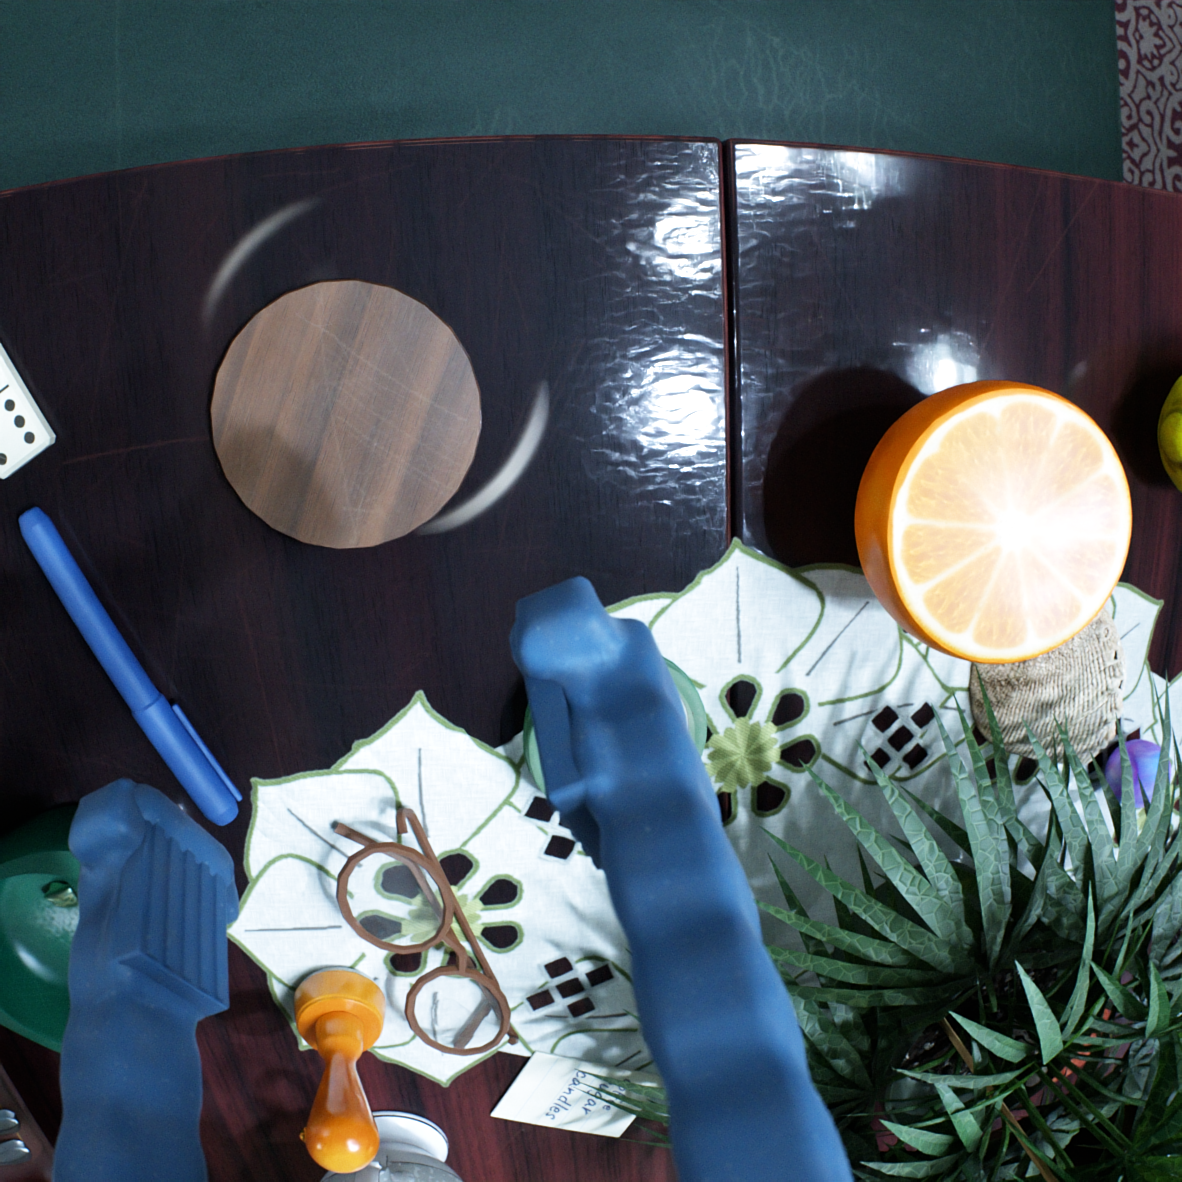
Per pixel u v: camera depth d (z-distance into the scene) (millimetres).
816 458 321
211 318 257
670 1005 94
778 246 295
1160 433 332
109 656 265
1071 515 269
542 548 305
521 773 326
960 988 284
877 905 278
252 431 264
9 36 340
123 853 140
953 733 374
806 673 345
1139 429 357
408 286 269
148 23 357
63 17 345
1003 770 298
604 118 429
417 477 282
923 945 277
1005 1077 246
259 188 249
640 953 101
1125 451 358
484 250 272
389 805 317
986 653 279
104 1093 106
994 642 278
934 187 302
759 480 317
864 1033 291
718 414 307
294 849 312
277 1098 346
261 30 374
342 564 289
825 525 329
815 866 285
